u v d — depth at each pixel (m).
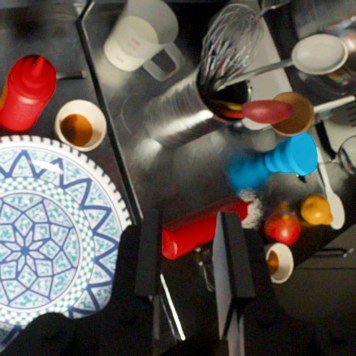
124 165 0.594
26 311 0.456
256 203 0.735
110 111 0.594
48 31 0.555
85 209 0.524
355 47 0.516
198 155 0.676
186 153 0.662
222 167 0.702
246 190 0.725
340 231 0.880
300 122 0.458
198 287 0.631
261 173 0.756
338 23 0.509
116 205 0.514
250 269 0.101
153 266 0.101
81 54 0.581
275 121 0.426
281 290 1.435
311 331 0.089
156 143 0.632
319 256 1.195
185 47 0.702
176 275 0.611
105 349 0.078
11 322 0.442
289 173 0.804
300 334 0.088
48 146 0.473
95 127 0.537
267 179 0.763
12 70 0.367
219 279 0.116
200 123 0.530
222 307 0.107
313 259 1.262
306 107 0.444
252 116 0.433
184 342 1.568
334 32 0.522
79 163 0.499
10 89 0.365
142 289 0.094
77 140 0.527
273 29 0.586
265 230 0.705
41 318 0.083
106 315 0.086
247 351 0.079
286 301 1.427
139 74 0.635
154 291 0.094
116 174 0.583
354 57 0.532
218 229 0.123
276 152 0.726
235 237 0.111
